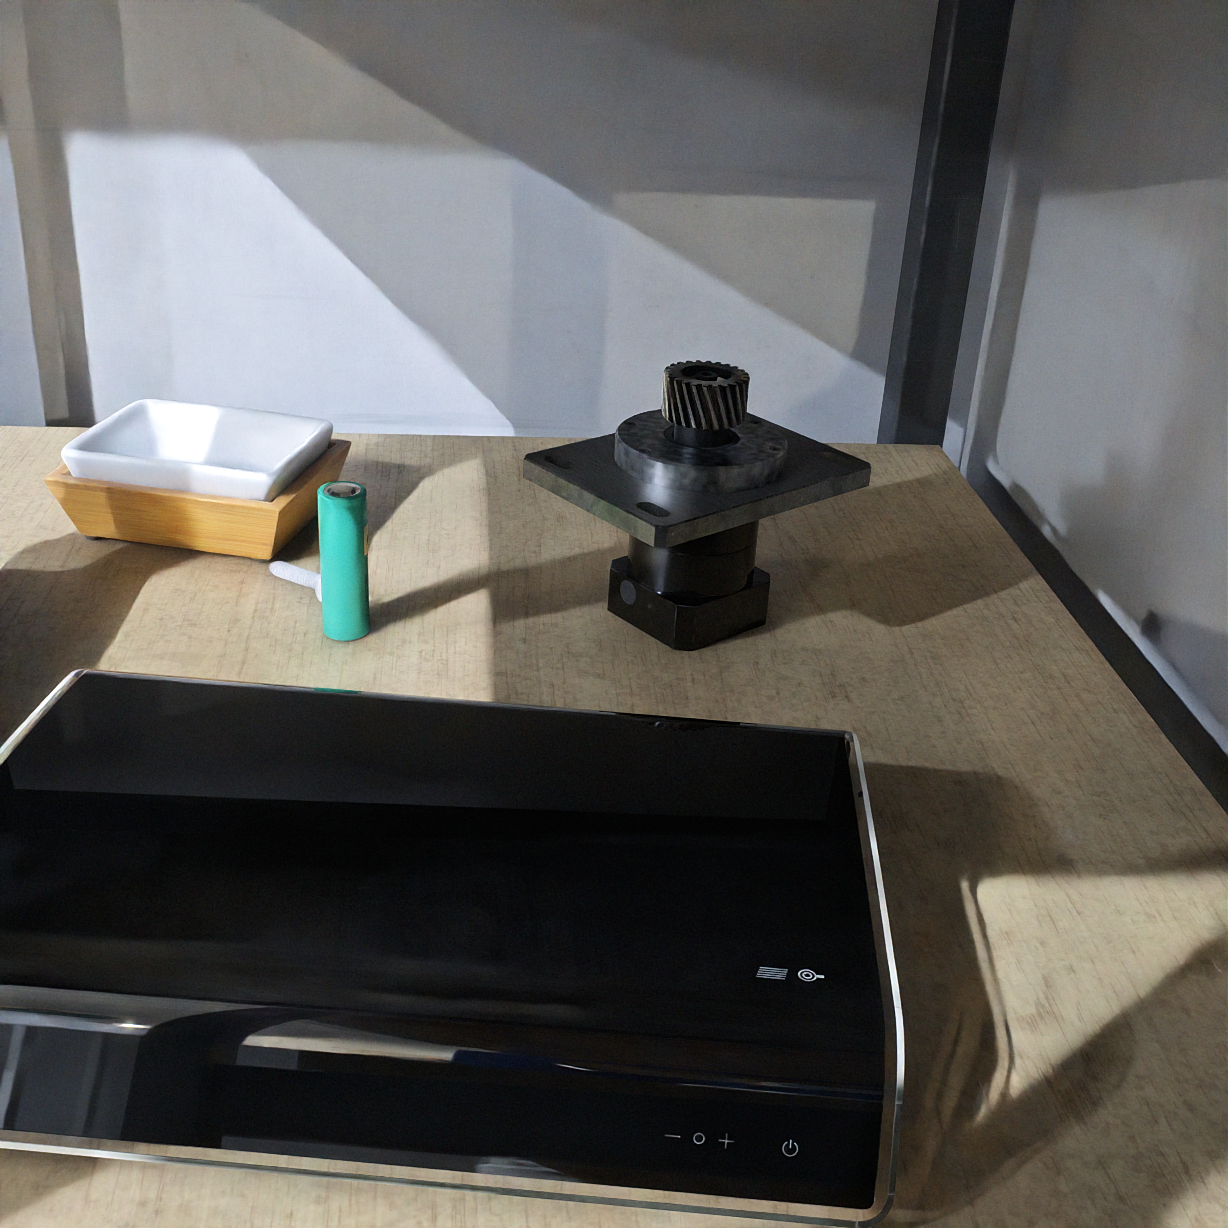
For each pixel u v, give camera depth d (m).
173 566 0.735
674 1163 0.391
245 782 0.481
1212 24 0.696
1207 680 0.696
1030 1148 0.428
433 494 0.834
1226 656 0.678
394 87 0.899
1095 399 0.822
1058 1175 0.420
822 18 0.902
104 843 0.447
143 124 0.896
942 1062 0.458
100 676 0.543
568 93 0.909
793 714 0.640
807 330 0.990
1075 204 0.851
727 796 0.490
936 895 0.532
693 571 0.676
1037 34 0.910
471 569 0.750
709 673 0.668
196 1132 0.396
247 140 0.905
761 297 0.977
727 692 0.654
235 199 0.920
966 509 0.857
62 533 0.762
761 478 0.656
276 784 0.481
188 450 0.799
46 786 0.472
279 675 0.646
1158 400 0.747
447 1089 0.393
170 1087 0.396
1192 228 0.714
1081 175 0.843
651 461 0.650
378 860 0.446
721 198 0.946
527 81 0.904
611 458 0.679
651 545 0.619
